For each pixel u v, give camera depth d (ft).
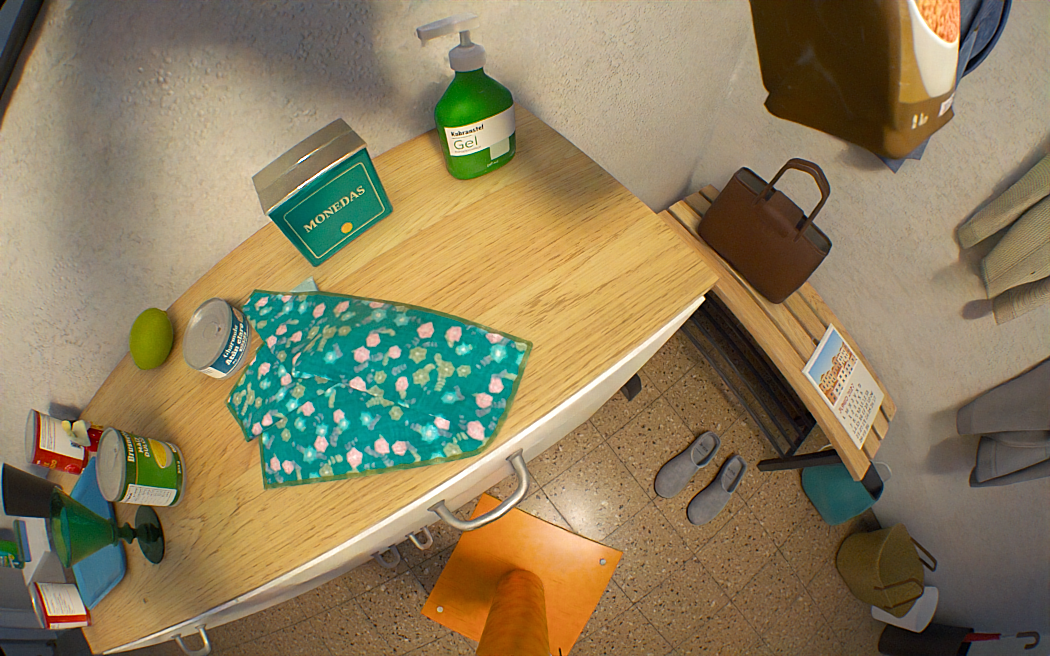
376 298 0.933
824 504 2.788
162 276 0.856
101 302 0.652
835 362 2.268
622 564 2.952
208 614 0.552
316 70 0.783
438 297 0.934
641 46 1.454
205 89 0.562
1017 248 0.585
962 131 0.758
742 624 2.546
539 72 1.322
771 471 3.265
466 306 0.923
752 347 3.361
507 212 1.052
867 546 2.258
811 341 2.351
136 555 0.525
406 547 2.998
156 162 0.585
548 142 1.195
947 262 1.277
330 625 2.534
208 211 0.864
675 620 2.655
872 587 1.960
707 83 2.032
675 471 3.151
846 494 2.521
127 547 0.525
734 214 2.267
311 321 0.881
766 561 2.841
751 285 2.556
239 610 0.848
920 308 1.636
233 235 1.015
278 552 0.642
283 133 0.880
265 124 0.807
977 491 1.202
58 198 0.312
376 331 0.854
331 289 0.946
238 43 0.533
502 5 0.944
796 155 2.090
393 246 1.004
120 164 0.474
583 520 3.149
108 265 0.617
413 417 0.802
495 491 3.265
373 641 2.512
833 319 2.442
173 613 0.472
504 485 3.291
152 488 0.539
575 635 2.610
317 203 0.813
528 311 0.918
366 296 0.936
